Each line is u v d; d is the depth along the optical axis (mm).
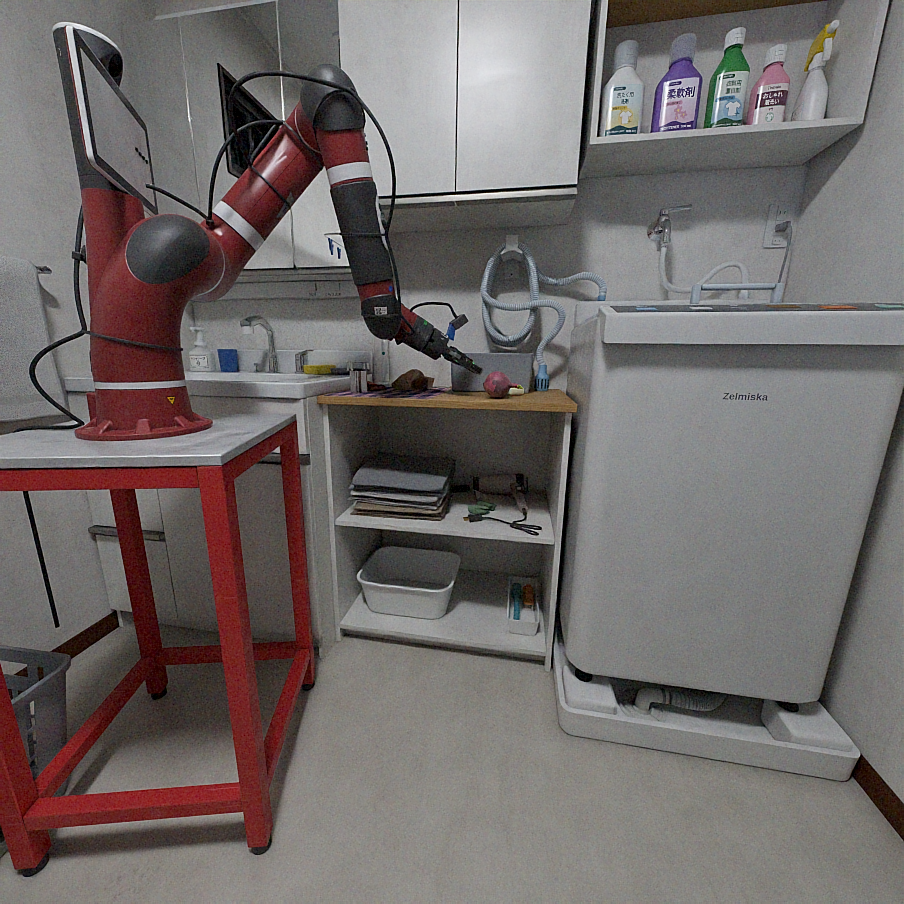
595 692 1007
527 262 1274
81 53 546
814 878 732
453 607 1395
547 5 1007
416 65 1088
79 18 1169
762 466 824
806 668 899
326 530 1215
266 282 1494
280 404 1060
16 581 1091
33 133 1076
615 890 713
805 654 893
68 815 701
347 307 1507
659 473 864
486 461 1526
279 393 1043
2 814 687
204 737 987
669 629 937
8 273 975
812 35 1098
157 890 706
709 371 803
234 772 906
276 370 1533
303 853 761
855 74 972
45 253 1117
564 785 886
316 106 723
